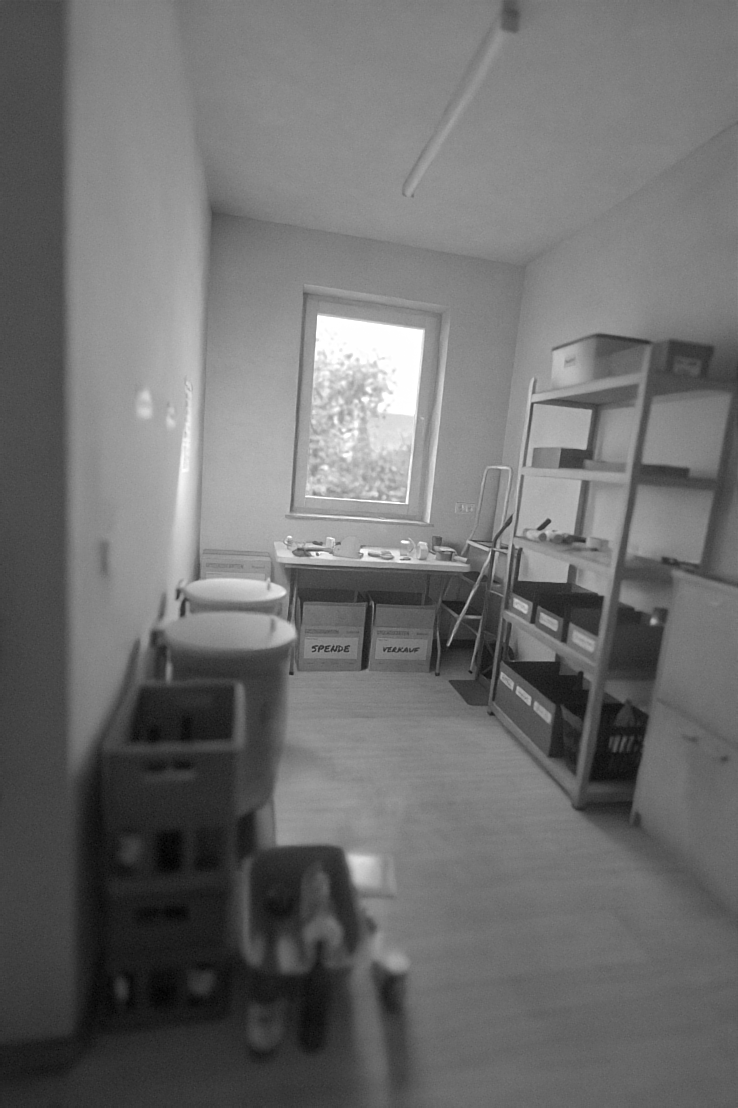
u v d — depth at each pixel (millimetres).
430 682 3525
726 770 1793
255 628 1805
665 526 2454
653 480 2078
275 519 3844
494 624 4082
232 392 3639
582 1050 1317
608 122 2254
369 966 1490
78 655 1101
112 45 1120
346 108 2313
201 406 3395
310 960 1423
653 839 2132
